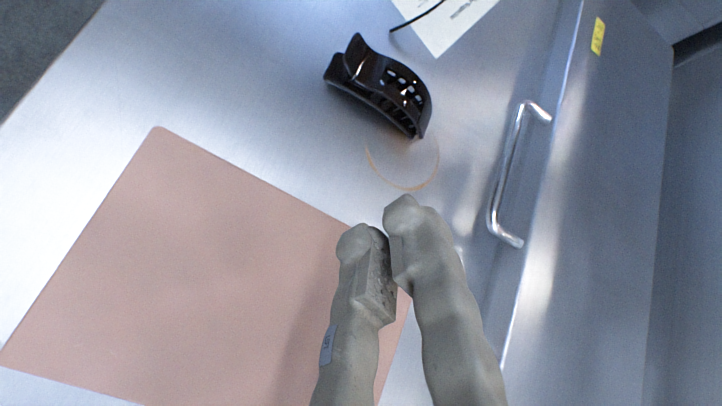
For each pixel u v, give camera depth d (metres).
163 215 0.267
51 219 0.240
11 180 0.234
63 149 0.249
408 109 0.338
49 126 0.247
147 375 0.248
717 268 0.449
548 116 0.422
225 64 0.307
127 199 0.259
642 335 0.425
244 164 0.301
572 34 0.466
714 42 0.591
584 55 0.464
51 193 0.242
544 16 0.522
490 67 0.453
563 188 0.403
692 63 0.607
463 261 0.386
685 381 0.425
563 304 0.374
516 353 0.335
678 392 0.426
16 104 0.242
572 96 0.438
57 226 0.241
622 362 0.401
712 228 0.474
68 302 0.236
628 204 0.455
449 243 0.133
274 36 0.331
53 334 0.230
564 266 0.384
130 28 0.279
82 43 0.263
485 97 0.441
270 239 0.299
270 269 0.295
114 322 0.245
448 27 0.431
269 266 0.295
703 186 0.506
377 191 0.353
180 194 0.275
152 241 0.262
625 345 0.408
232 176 0.293
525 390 0.333
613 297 0.412
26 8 0.919
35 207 0.237
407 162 0.374
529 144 0.446
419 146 0.384
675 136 0.573
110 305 0.245
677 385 0.430
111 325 0.244
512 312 0.343
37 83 0.248
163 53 0.287
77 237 0.243
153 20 0.287
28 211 0.235
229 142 0.298
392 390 0.327
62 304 0.234
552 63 0.474
